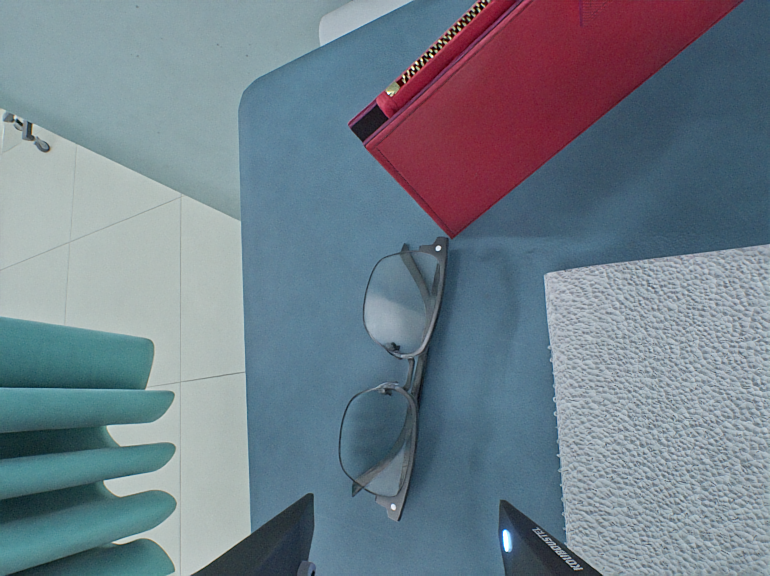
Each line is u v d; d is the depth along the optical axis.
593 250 0.212
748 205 0.187
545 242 0.223
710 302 0.179
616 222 0.210
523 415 0.214
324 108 0.303
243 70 0.560
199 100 0.593
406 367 0.245
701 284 0.181
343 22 0.388
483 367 0.226
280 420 0.276
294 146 0.309
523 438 0.212
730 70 0.199
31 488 0.653
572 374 0.201
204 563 1.152
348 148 0.288
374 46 0.293
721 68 0.200
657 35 0.187
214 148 0.691
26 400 0.642
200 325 1.301
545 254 0.222
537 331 0.218
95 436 0.910
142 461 0.792
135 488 1.310
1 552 0.577
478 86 0.155
